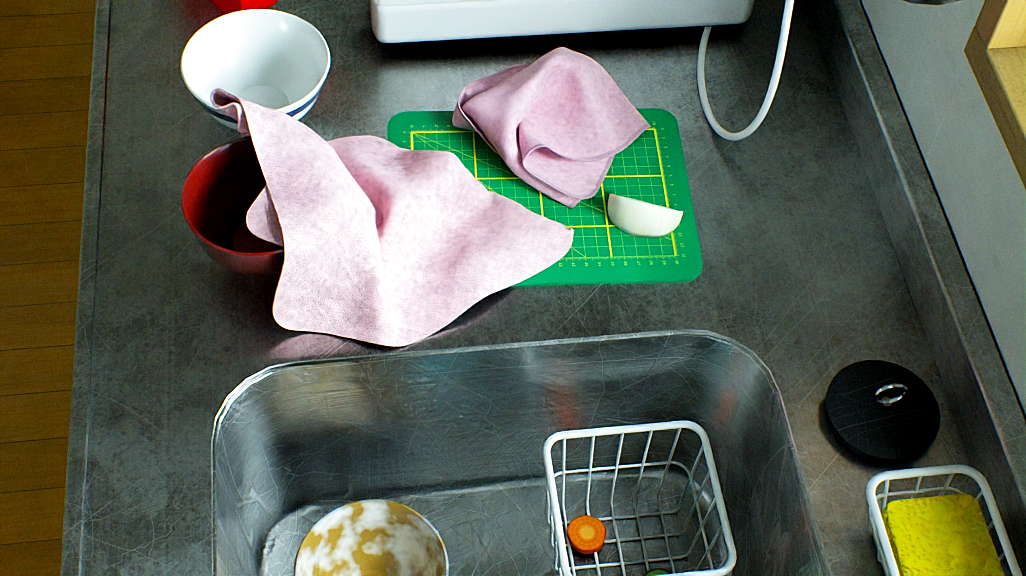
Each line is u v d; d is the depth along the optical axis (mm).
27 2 2406
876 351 1041
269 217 995
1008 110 922
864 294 1071
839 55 1182
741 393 1065
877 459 978
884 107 1113
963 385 989
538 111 1157
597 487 1169
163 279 1043
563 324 1039
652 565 1130
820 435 995
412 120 1146
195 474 949
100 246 1057
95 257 1047
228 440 1001
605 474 1175
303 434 1072
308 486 1127
